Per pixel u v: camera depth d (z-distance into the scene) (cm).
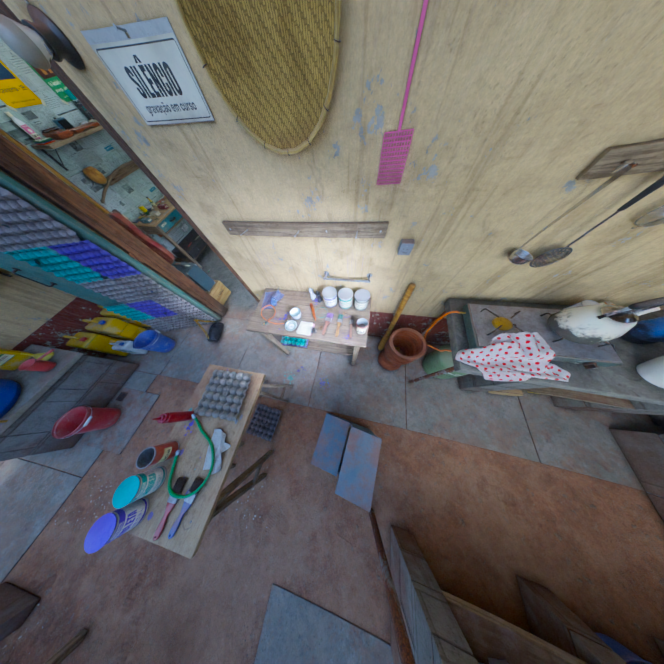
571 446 127.6
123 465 158.0
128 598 120.6
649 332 77.7
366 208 69.2
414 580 84.4
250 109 51.2
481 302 102.4
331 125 51.3
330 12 37.0
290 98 48.4
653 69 38.6
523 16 35.6
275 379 177.8
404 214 68.5
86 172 186.6
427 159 53.6
